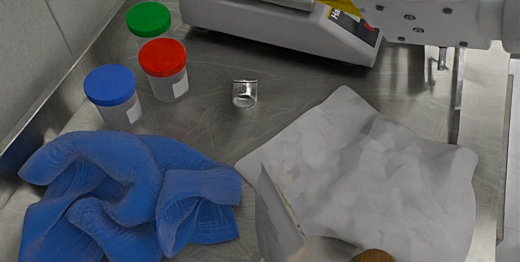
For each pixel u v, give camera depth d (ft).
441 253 1.706
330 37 2.168
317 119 2.068
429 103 2.175
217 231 1.802
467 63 2.314
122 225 1.700
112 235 1.693
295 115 2.144
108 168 1.763
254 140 2.066
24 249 1.675
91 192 1.905
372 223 1.721
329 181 1.877
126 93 1.927
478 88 2.223
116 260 1.678
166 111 2.165
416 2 1.065
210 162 1.988
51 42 2.181
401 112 2.147
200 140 2.069
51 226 1.735
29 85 2.121
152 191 1.704
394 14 1.158
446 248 1.718
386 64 2.320
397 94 2.209
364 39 2.202
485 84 2.236
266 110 2.163
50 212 1.740
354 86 2.241
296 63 2.332
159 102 2.196
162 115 2.152
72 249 1.779
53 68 2.239
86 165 1.955
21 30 1.996
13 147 1.852
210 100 2.201
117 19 2.286
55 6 2.147
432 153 1.869
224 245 1.789
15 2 1.931
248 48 2.396
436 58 2.337
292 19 2.162
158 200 1.618
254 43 2.416
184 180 1.648
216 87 2.247
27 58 2.067
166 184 1.656
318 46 2.236
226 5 2.229
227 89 2.239
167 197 1.592
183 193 1.596
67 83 2.053
